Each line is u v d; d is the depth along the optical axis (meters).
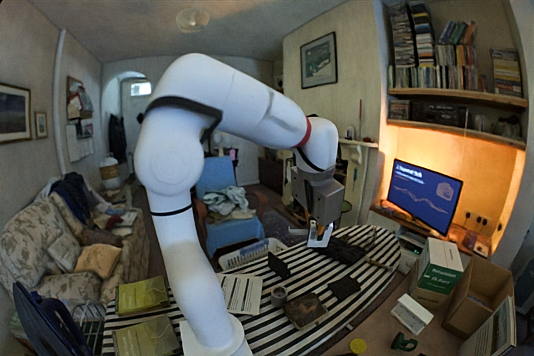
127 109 3.348
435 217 1.009
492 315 0.145
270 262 0.592
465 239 0.819
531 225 0.411
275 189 3.399
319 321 0.389
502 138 0.537
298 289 0.508
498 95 0.486
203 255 0.288
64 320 0.189
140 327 0.304
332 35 1.495
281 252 0.689
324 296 0.472
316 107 2.014
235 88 0.173
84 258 0.706
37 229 0.494
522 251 0.460
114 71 2.041
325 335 0.347
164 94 0.140
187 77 0.143
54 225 0.661
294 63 2.174
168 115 0.147
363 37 1.222
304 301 0.430
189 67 0.143
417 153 1.443
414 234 1.229
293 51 2.129
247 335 0.357
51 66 0.730
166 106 0.144
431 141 1.285
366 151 1.508
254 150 3.785
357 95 1.490
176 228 0.296
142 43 1.790
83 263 0.675
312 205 0.379
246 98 0.184
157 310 0.391
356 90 1.484
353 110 1.574
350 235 0.778
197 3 1.243
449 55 0.731
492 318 0.139
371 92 1.350
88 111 1.443
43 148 0.847
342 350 0.333
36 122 0.695
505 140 0.519
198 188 2.069
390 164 1.620
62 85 0.965
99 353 0.486
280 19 1.732
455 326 0.239
